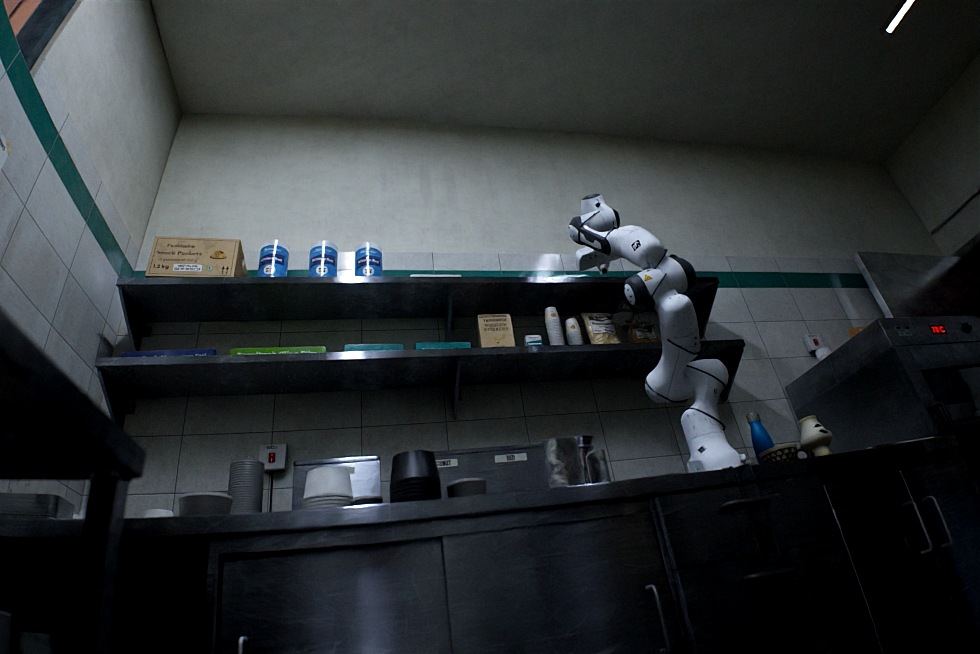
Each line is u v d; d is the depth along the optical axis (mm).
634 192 2892
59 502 1105
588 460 1573
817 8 2561
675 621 1119
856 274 2909
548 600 1096
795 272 2806
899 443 1468
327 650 983
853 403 1968
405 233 2422
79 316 1618
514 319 2282
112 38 1773
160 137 2299
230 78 2457
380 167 2615
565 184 2816
